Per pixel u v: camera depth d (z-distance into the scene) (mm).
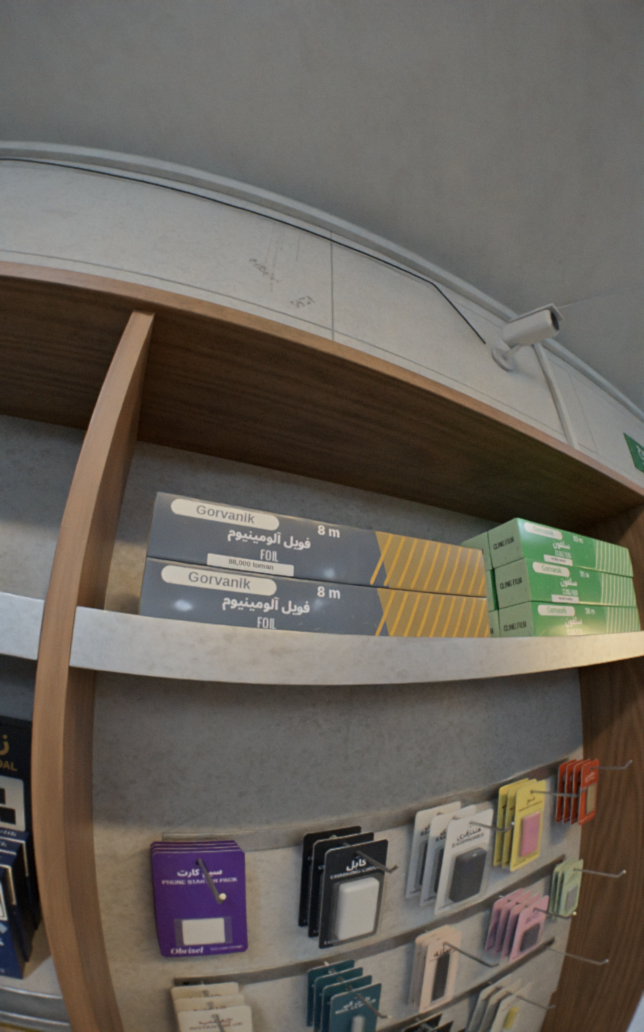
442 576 363
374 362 364
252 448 487
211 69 516
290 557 305
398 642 281
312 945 318
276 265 718
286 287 704
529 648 339
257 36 450
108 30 362
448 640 301
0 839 176
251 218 753
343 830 377
